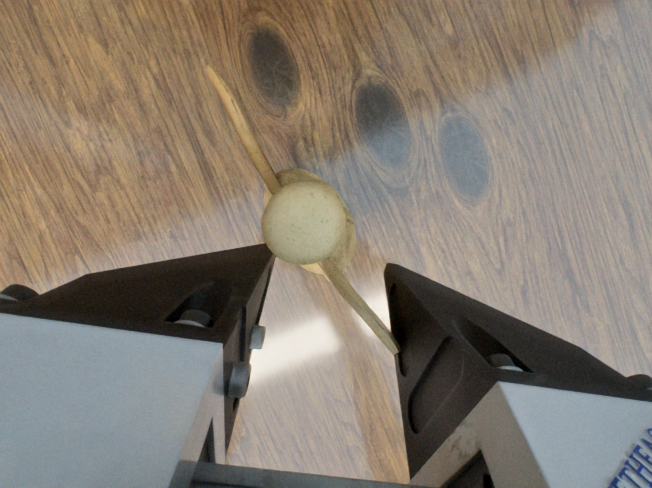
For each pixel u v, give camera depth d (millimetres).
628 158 224
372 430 242
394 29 217
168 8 217
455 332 60
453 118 222
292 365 238
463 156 224
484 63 219
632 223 228
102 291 52
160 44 219
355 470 245
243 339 63
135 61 220
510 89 220
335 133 223
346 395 240
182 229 230
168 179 227
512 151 224
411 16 216
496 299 233
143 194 228
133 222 229
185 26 217
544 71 219
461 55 219
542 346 61
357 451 244
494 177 226
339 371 238
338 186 227
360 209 228
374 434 243
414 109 222
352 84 220
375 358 237
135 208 228
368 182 226
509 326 69
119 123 223
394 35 218
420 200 227
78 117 223
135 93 221
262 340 73
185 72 220
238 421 242
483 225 229
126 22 217
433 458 57
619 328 235
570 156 224
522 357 55
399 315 89
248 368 54
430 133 223
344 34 218
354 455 244
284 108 222
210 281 64
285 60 219
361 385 239
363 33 218
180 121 223
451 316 68
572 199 227
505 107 221
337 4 216
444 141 224
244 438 243
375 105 222
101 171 226
